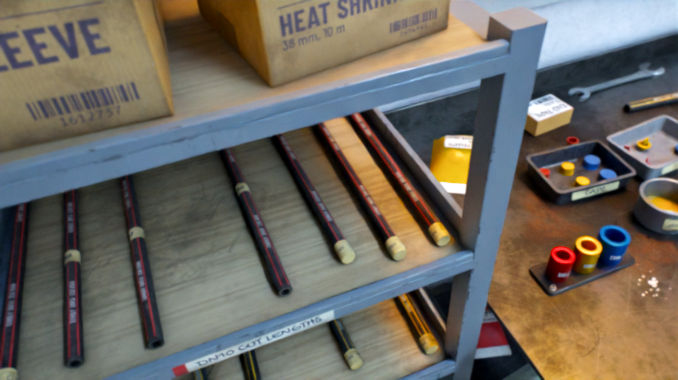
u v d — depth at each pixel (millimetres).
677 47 1349
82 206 808
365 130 882
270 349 914
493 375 1425
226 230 749
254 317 634
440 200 745
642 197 895
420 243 708
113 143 396
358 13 458
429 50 493
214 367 894
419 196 752
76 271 687
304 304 644
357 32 469
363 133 884
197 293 667
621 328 770
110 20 370
